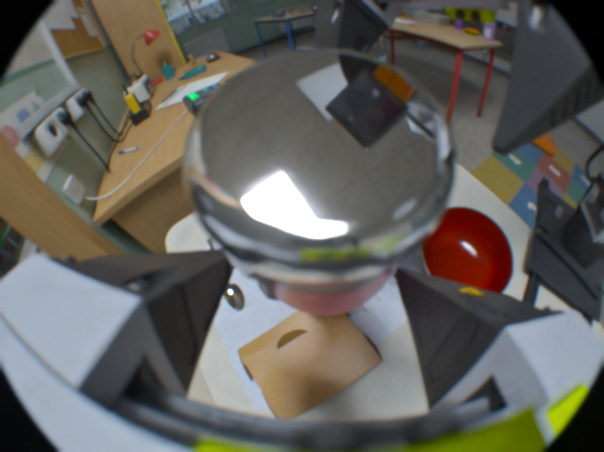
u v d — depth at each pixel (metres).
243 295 0.354
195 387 0.503
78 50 0.498
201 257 0.074
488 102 1.607
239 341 0.313
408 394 0.228
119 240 0.549
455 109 1.586
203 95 0.510
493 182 1.107
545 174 1.038
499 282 0.235
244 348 0.246
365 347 0.224
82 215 0.414
